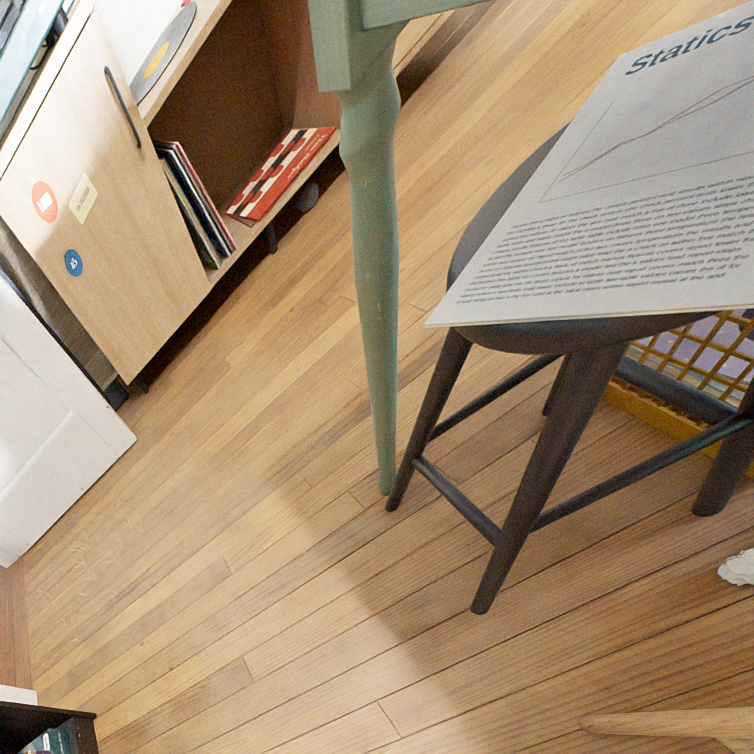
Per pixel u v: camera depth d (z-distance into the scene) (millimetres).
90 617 1275
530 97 841
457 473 690
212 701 865
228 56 1108
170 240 1118
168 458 1279
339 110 1024
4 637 1624
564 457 356
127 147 946
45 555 1626
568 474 588
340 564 776
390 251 387
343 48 270
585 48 796
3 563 1803
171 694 947
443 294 822
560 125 777
